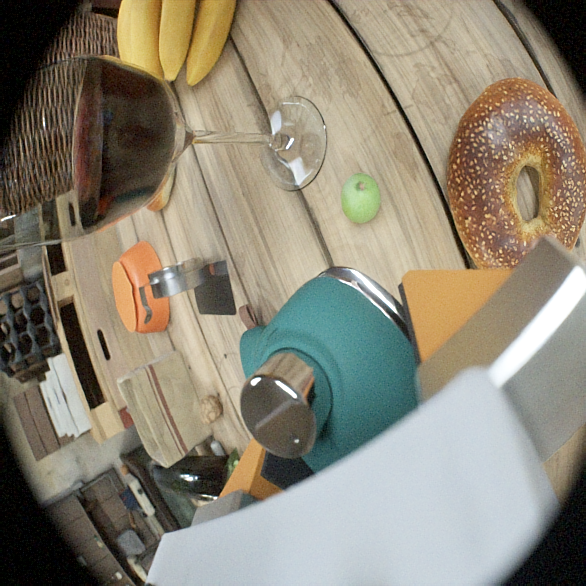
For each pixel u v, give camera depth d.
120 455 1.471
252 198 0.254
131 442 1.616
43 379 1.255
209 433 0.399
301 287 0.071
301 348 0.060
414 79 0.154
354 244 0.208
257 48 0.213
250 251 0.269
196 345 0.367
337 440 0.060
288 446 0.054
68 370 0.917
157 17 0.190
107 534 1.173
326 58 0.183
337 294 0.065
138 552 1.244
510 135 0.108
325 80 0.189
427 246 0.177
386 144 0.177
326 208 0.215
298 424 0.051
